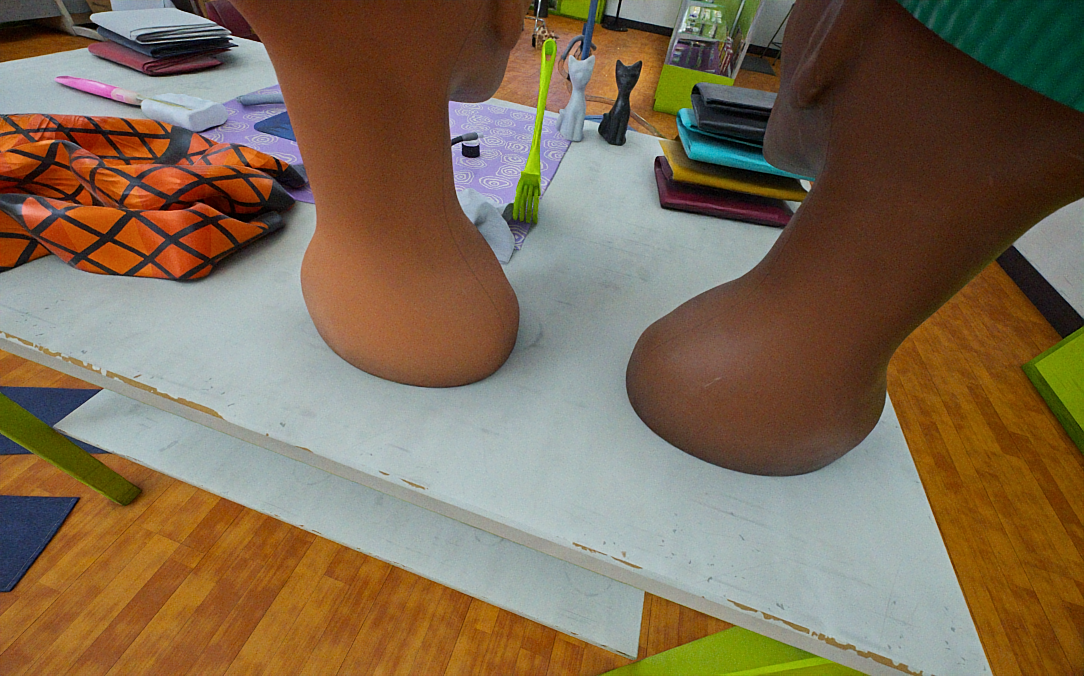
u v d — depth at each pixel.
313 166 0.201
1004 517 1.182
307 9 0.142
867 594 0.237
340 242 0.228
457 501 0.246
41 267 0.333
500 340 0.292
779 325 0.218
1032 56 0.098
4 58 2.552
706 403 0.250
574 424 0.292
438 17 0.156
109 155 0.445
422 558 0.674
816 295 0.198
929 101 0.132
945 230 0.156
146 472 0.986
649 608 0.916
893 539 0.262
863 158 0.163
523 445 0.276
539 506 0.249
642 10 5.746
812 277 0.198
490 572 0.672
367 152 0.191
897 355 1.620
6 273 0.325
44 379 1.118
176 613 0.812
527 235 0.451
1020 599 1.028
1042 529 1.170
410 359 0.272
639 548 0.239
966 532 1.135
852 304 0.189
